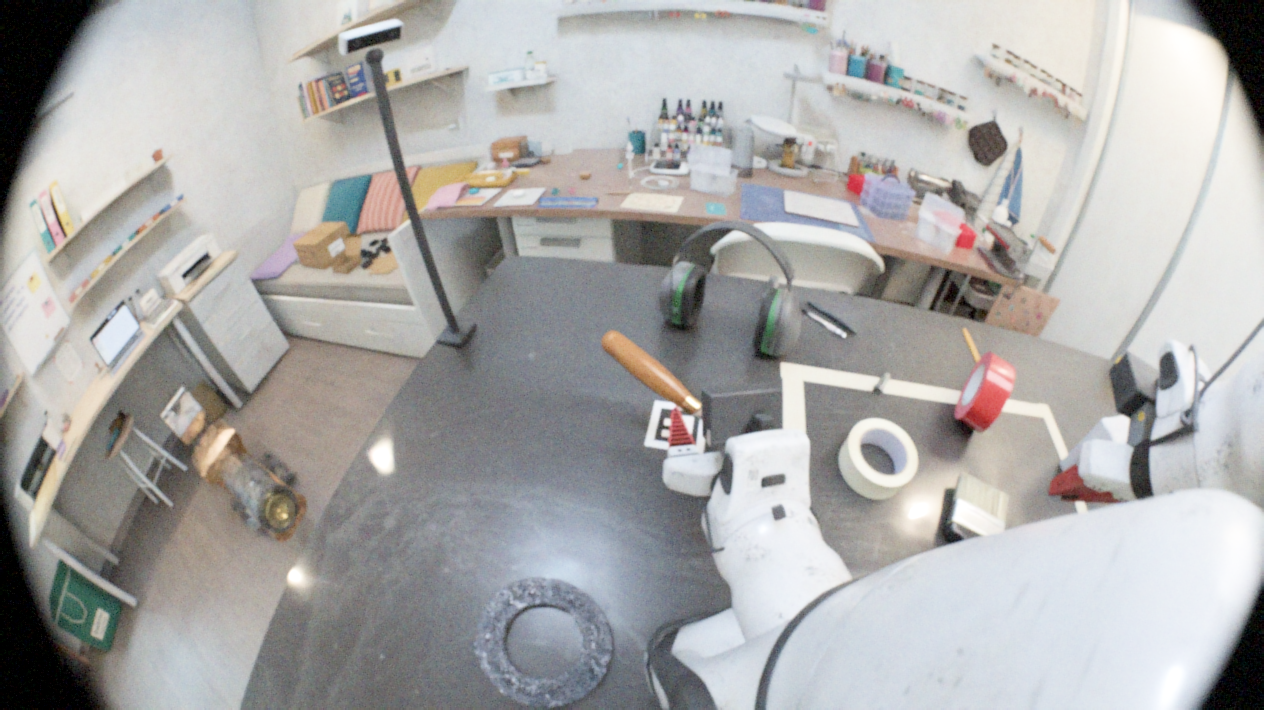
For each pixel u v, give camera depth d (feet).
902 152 4.630
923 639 0.167
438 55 4.720
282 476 3.919
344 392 5.334
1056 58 2.432
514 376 2.070
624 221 5.096
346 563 1.269
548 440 1.783
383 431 1.793
